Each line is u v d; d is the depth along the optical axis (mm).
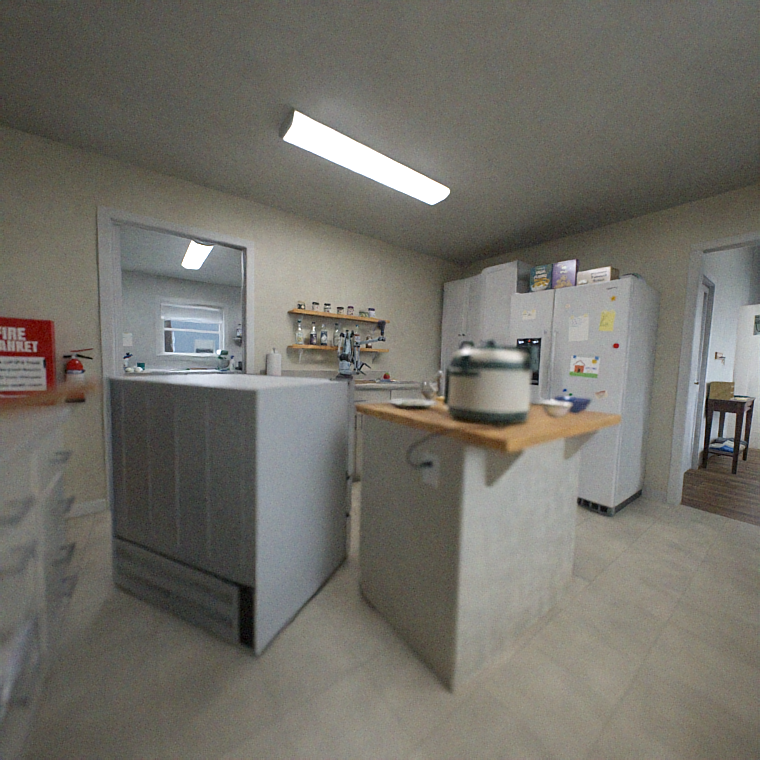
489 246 3630
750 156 1982
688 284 2554
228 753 912
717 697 1106
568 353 2563
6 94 1664
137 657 1192
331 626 1355
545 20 1233
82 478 2216
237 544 1218
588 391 2453
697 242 2520
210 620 1285
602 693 1109
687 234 2565
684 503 2695
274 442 1215
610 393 2338
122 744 926
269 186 2488
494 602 1199
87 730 957
